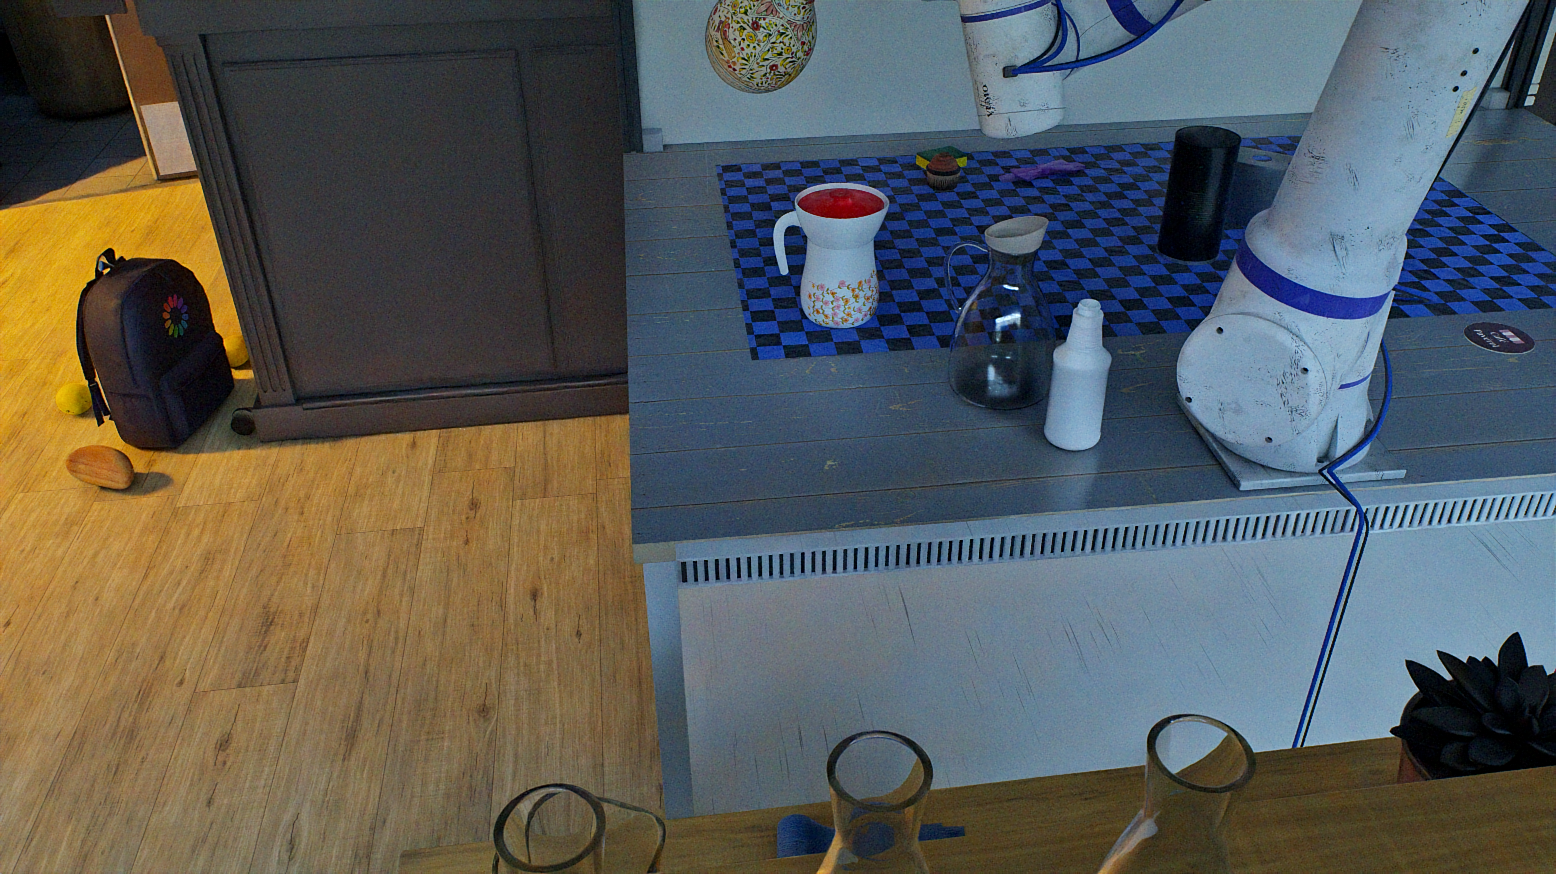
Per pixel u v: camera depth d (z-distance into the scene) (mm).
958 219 2230
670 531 1490
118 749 2265
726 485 1567
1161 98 2623
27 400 3270
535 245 2927
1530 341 1844
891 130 2595
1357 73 1177
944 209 2268
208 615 2564
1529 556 2314
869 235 1819
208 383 3114
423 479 2956
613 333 3077
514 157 2805
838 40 2482
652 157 2498
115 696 2376
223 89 2658
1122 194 2317
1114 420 1682
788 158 2487
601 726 2300
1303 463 1546
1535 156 2456
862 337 1876
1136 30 1455
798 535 1486
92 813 2145
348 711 2337
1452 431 1652
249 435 3121
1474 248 2110
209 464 3017
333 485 2940
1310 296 1278
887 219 2233
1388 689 2036
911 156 2486
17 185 4497
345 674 2418
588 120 2783
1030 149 2511
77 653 2475
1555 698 875
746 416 1699
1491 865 548
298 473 2982
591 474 2966
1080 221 2218
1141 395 1734
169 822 2127
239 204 2771
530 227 2900
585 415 3169
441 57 2669
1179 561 2312
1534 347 1833
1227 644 2127
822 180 2387
